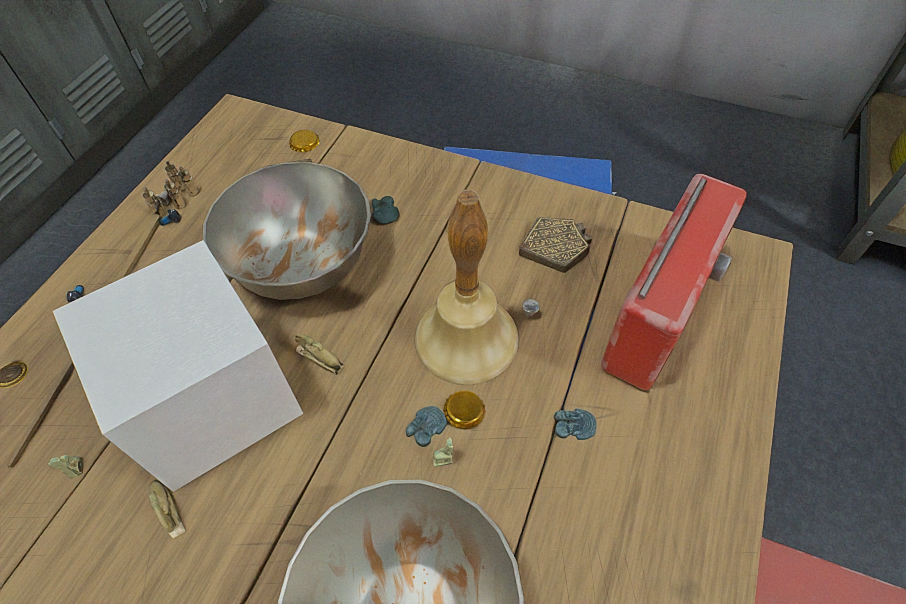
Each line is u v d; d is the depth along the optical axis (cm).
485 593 37.0
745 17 160.3
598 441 44.4
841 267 145.3
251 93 184.0
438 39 199.4
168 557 40.0
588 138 171.7
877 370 129.6
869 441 120.7
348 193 52.6
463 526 38.0
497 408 45.9
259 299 51.7
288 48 197.0
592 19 175.9
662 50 175.4
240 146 62.6
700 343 49.1
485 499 42.1
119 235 55.9
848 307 138.8
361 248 51.1
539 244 53.7
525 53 192.4
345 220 54.0
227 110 65.9
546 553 40.1
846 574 65.2
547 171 100.2
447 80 187.0
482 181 59.5
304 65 191.8
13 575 39.5
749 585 38.9
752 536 40.6
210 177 60.1
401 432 44.9
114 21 153.8
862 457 118.9
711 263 42.4
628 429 44.9
